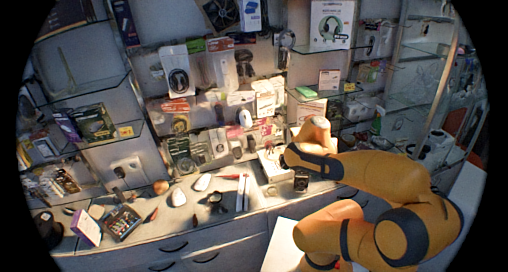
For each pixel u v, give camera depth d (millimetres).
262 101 1034
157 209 1055
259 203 1078
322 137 684
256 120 1248
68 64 807
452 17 1166
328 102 1260
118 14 750
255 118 1212
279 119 1292
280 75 1106
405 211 330
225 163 1361
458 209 344
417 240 289
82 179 1123
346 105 1387
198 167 1230
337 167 503
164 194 1175
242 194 997
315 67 1167
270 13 947
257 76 1075
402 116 1435
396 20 1116
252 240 1153
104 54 838
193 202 1115
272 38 918
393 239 313
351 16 847
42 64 763
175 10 833
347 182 503
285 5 917
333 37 935
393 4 1079
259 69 1082
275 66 984
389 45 1223
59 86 839
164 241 953
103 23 709
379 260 396
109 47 830
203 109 1114
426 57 1278
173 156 1093
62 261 859
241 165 1331
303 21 1008
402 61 1237
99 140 869
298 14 983
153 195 1173
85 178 1125
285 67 975
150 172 1234
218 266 1202
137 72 921
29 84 778
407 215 319
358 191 1199
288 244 931
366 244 438
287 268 841
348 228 511
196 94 1035
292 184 1167
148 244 935
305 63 1136
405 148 1718
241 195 992
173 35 884
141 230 983
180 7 832
